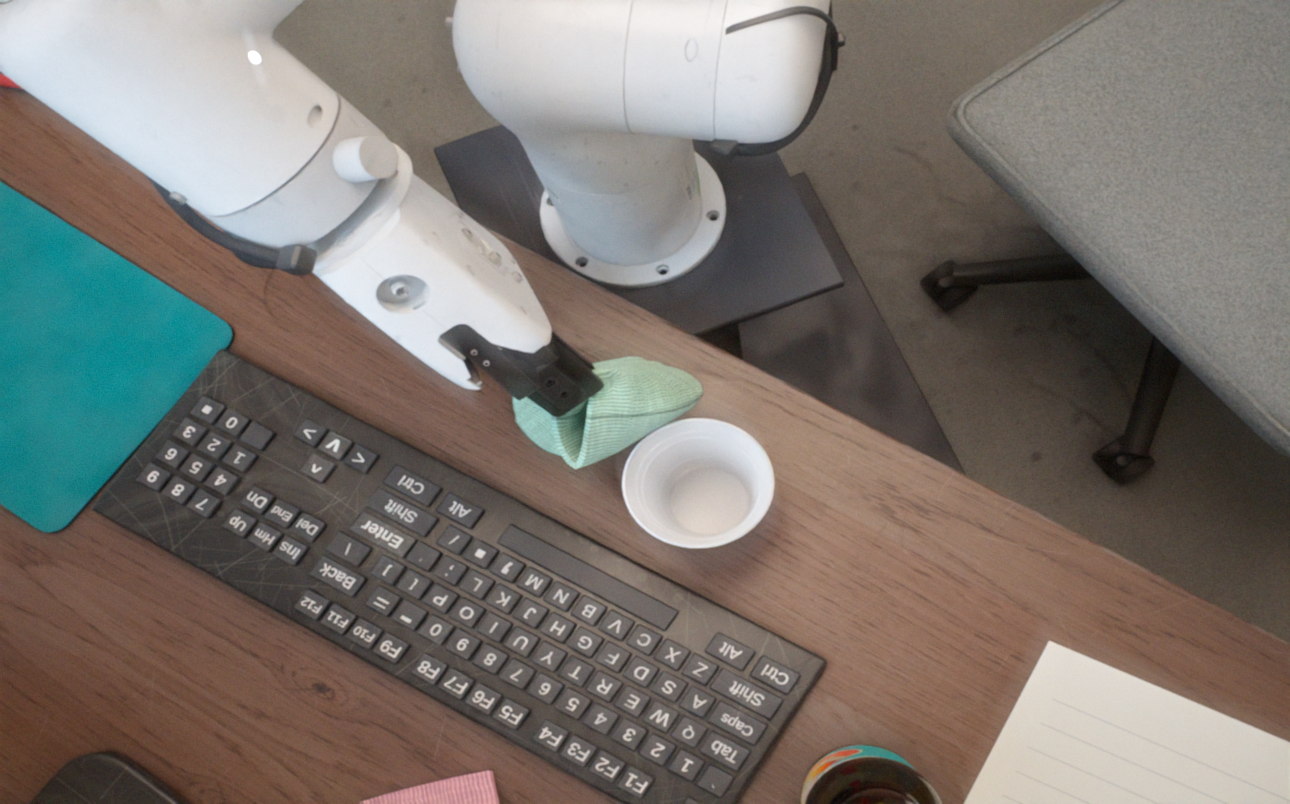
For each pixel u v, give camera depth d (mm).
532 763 773
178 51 438
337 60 1710
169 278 861
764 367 1561
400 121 1684
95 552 823
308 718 790
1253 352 1070
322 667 796
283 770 784
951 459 1519
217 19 446
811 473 799
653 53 590
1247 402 1073
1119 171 1114
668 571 792
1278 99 1120
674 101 603
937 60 1644
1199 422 1518
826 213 1599
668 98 602
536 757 774
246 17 455
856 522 790
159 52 435
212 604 810
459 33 611
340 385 835
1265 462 1502
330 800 778
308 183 485
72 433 838
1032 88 1142
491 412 823
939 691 764
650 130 631
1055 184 1118
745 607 784
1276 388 1066
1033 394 1541
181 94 445
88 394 843
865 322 1563
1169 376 1437
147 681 802
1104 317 1554
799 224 888
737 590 786
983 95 1150
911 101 1634
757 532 793
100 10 419
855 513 791
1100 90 1134
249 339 847
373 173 484
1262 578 1474
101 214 875
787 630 779
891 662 770
